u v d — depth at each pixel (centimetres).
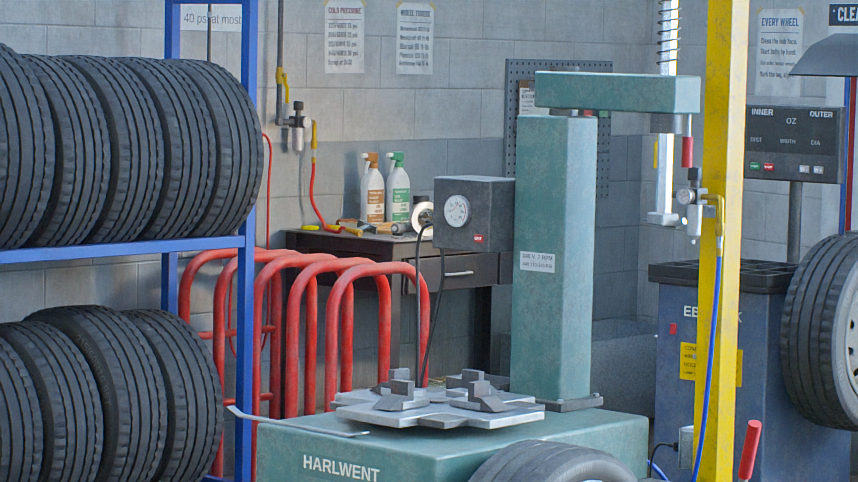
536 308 589.9
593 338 943.2
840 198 850.4
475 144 882.0
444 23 862.2
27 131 624.8
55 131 639.7
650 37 961.3
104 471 665.1
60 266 725.3
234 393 790.2
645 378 904.6
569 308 586.5
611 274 958.4
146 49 746.6
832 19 858.4
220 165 687.2
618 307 964.1
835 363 664.6
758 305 684.1
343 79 821.1
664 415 710.5
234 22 776.4
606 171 946.7
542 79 588.1
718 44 572.6
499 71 890.0
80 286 732.4
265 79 790.3
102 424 657.7
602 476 521.5
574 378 590.5
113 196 657.4
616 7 946.8
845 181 849.5
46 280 721.3
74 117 643.3
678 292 704.4
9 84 626.3
